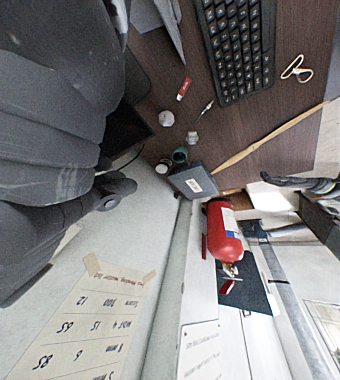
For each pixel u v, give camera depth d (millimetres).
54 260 214
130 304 289
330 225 1035
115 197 52
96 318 231
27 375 157
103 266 271
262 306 482
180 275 382
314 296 1855
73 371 188
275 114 338
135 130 266
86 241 263
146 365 263
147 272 359
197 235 556
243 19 221
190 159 496
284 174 490
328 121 854
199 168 453
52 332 185
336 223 1001
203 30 235
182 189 566
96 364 210
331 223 1018
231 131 389
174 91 329
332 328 3931
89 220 282
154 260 396
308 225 1498
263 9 210
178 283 366
